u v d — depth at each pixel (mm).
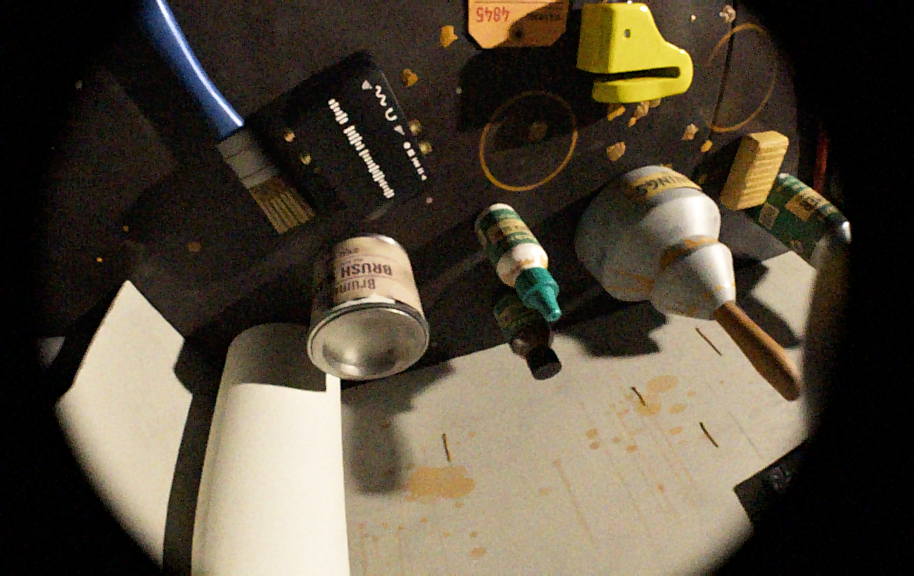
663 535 245
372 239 267
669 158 288
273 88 196
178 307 277
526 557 255
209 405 306
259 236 254
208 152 209
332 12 178
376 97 170
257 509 195
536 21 201
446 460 322
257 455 220
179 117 192
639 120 259
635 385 343
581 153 268
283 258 271
